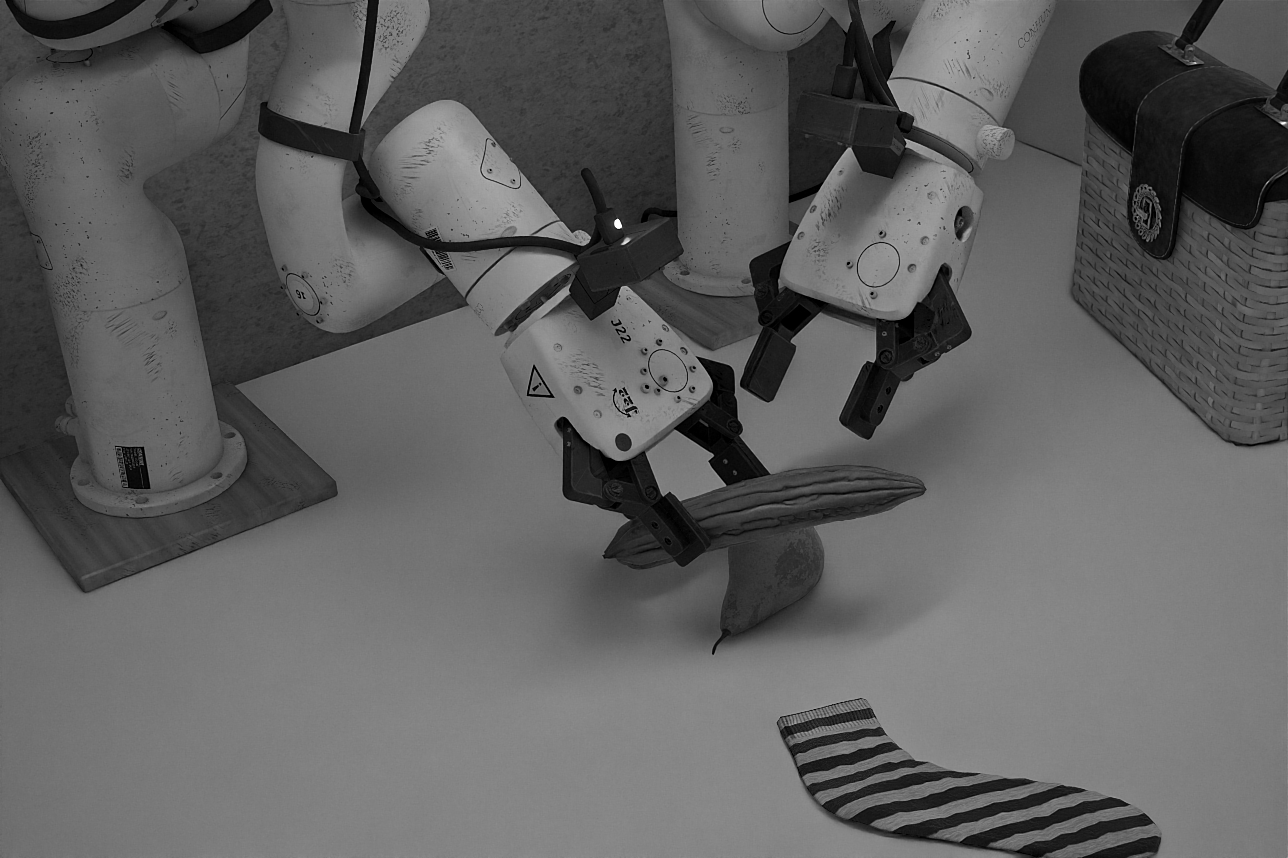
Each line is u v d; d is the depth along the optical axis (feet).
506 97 5.551
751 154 4.674
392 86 5.308
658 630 3.654
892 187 3.421
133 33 3.572
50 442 4.325
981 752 3.294
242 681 3.568
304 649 3.650
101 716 3.491
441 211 3.388
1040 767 3.252
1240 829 3.092
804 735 3.324
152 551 3.905
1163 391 4.391
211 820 3.225
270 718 3.466
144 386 3.905
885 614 3.667
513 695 3.495
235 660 3.628
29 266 4.901
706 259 4.852
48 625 3.757
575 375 3.355
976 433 4.260
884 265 3.386
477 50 5.421
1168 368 4.372
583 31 5.609
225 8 3.736
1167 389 4.398
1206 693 3.408
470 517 4.043
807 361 4.598
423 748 3.372
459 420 4.417
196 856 3.148
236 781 3.313
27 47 4.642
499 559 3.896
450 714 3.454
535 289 3.369
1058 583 3.732
